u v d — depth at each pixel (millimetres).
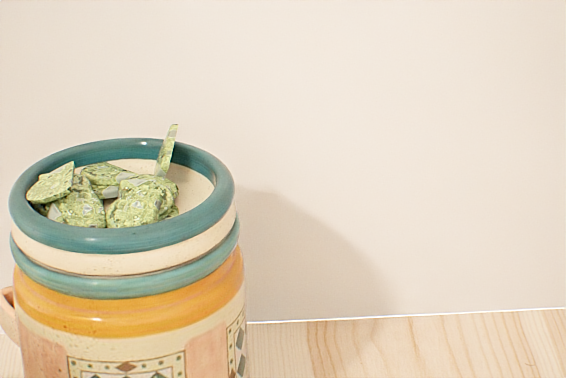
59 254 952
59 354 982
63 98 1135
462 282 1224
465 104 1154
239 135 1156
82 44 1117
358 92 1145
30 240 967
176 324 970
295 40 1124
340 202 1186
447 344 1196
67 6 1103
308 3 1111
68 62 1123
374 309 1232
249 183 1175
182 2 1106
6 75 1125
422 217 1196
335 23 1119
